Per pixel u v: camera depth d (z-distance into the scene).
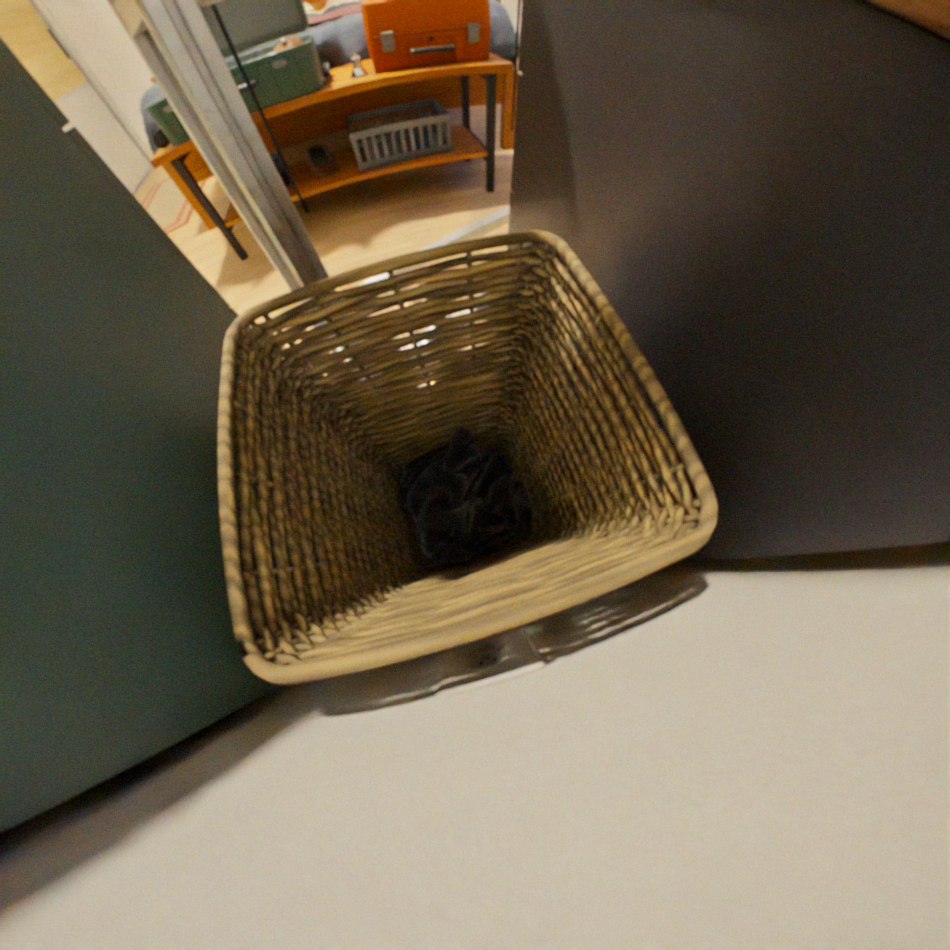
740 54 0.081
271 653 0.179
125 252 0.167
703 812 0.053
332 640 0.213
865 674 0.065
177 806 0.087
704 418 0.225
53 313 0.112
